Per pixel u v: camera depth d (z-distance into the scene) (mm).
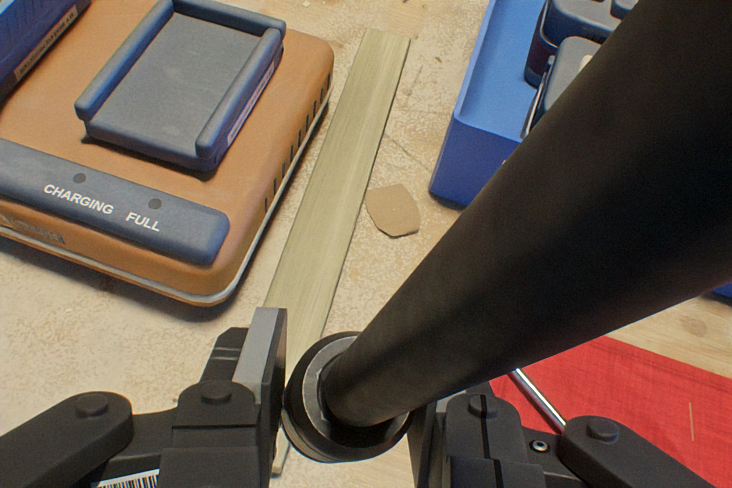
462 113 393
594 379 314
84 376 285
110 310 303
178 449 82
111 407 98
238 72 314
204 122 294
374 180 363
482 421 102
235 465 79
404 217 351
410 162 373
